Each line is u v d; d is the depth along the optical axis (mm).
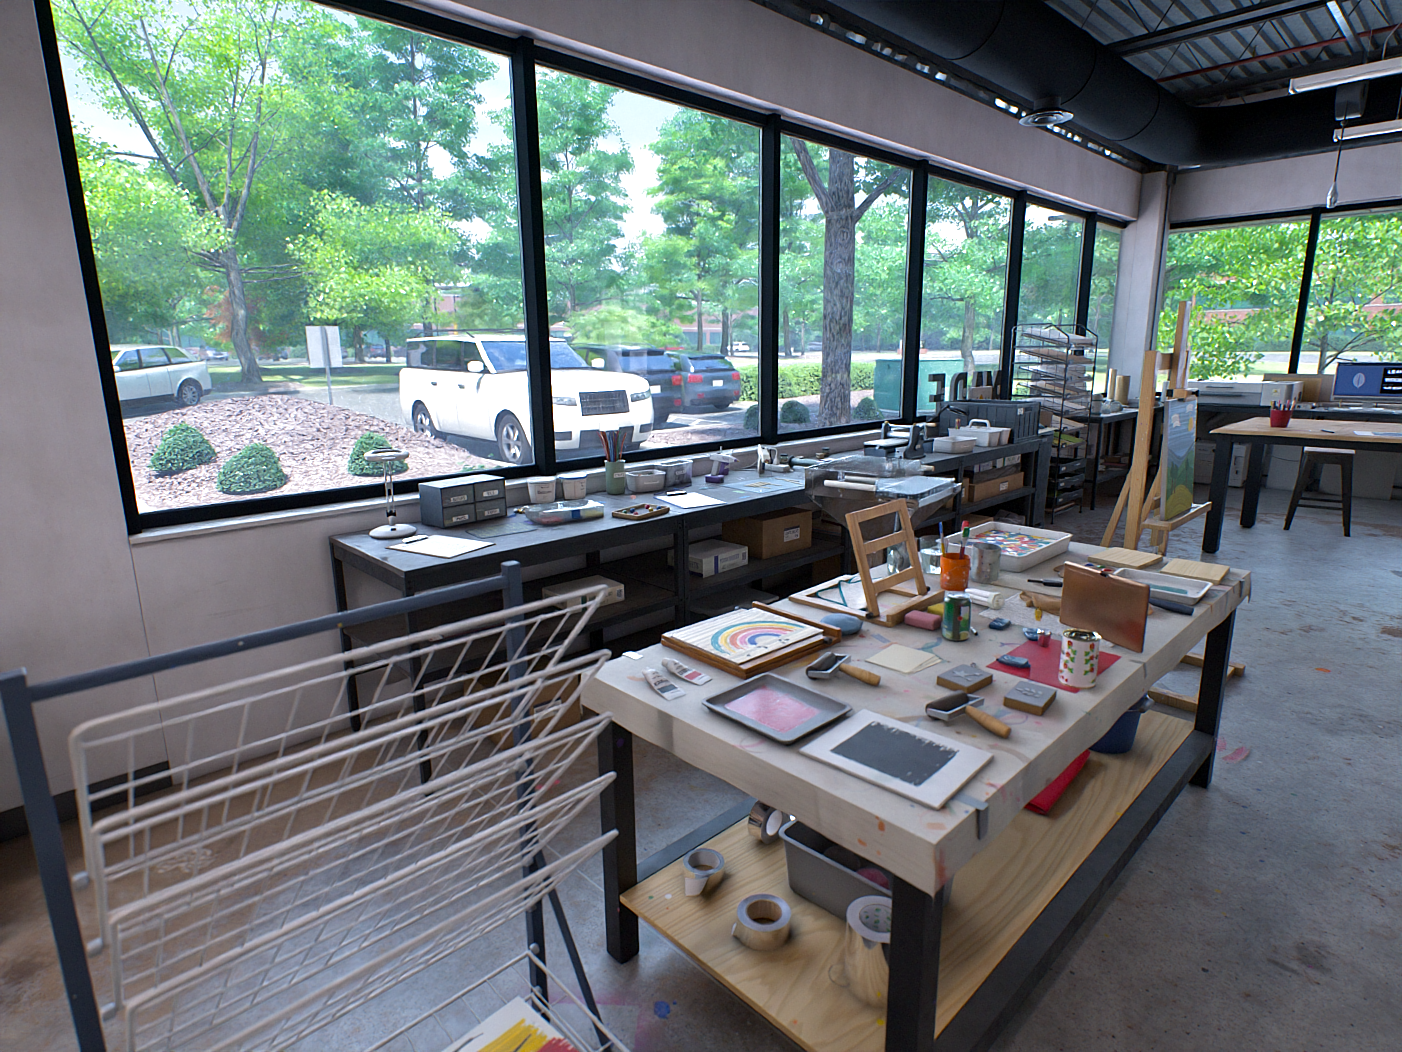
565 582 3311
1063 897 1833
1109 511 7024
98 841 709
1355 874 2198
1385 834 2375
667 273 40101
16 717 881
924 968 1235
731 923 1761
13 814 2415
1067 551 2764
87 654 2489
